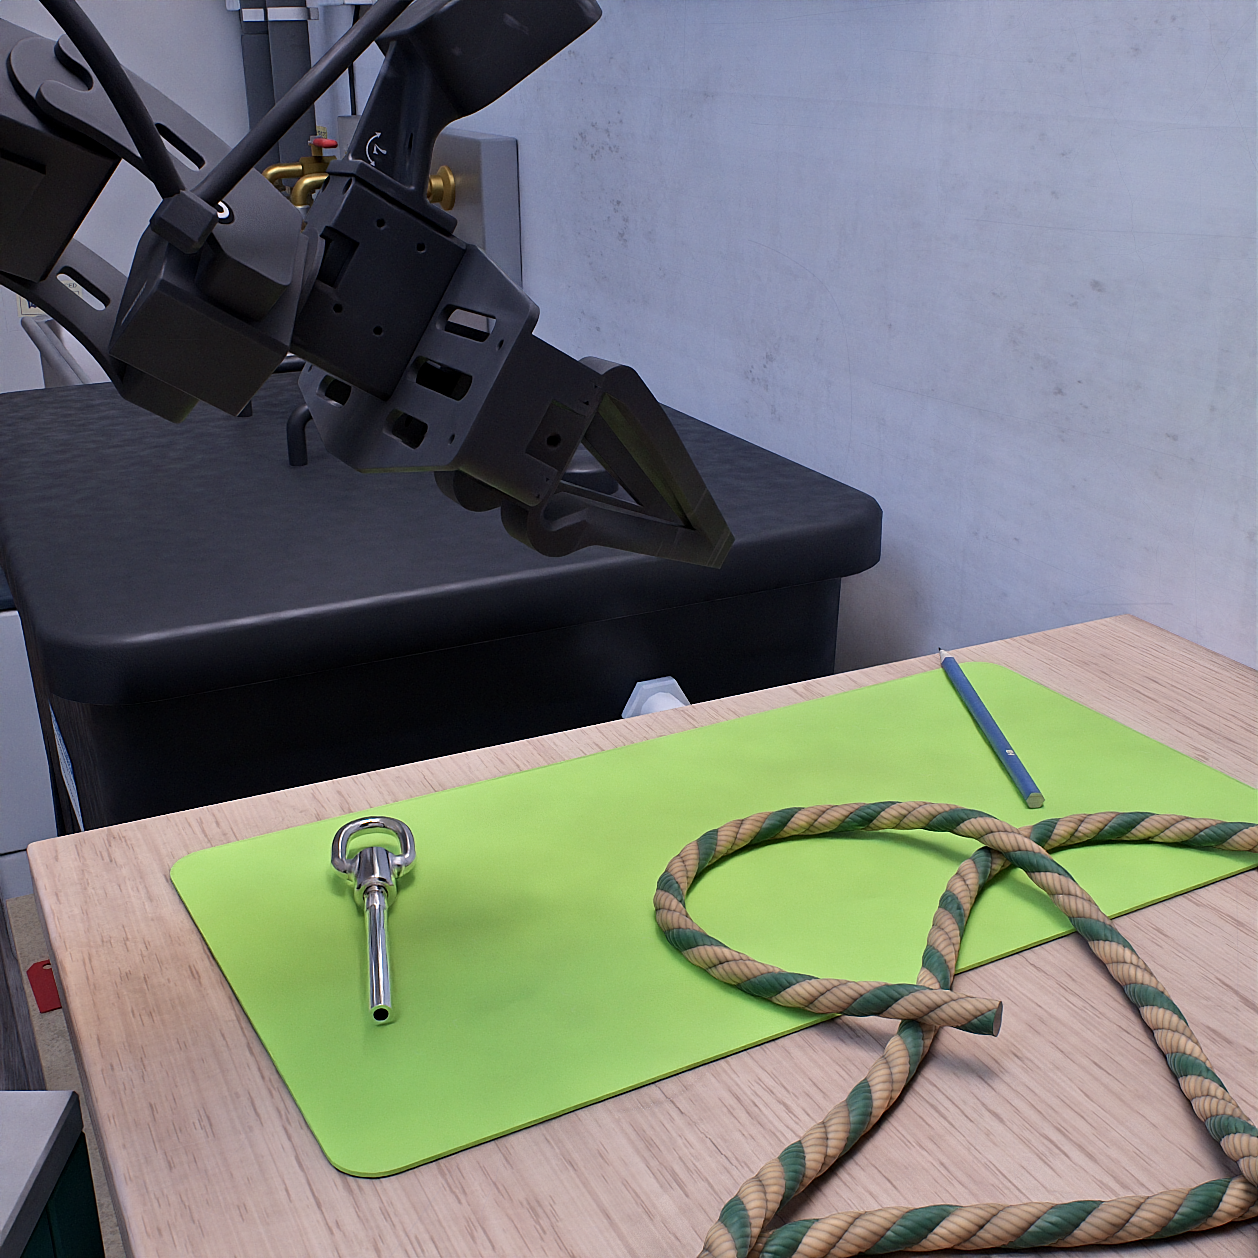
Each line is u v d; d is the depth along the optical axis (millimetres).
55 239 378
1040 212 833
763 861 580
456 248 411
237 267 365
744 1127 445
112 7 2190
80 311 397
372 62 1792
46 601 785
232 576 816
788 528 883
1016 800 622
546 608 827
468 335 430
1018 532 893
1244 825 574
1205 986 506
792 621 923
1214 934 534
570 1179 426
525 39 395
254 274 366
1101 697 720
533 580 819
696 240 1176
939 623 977
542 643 855
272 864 583
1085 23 781
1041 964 519
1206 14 712
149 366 382
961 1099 455
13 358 2280
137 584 807
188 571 825
